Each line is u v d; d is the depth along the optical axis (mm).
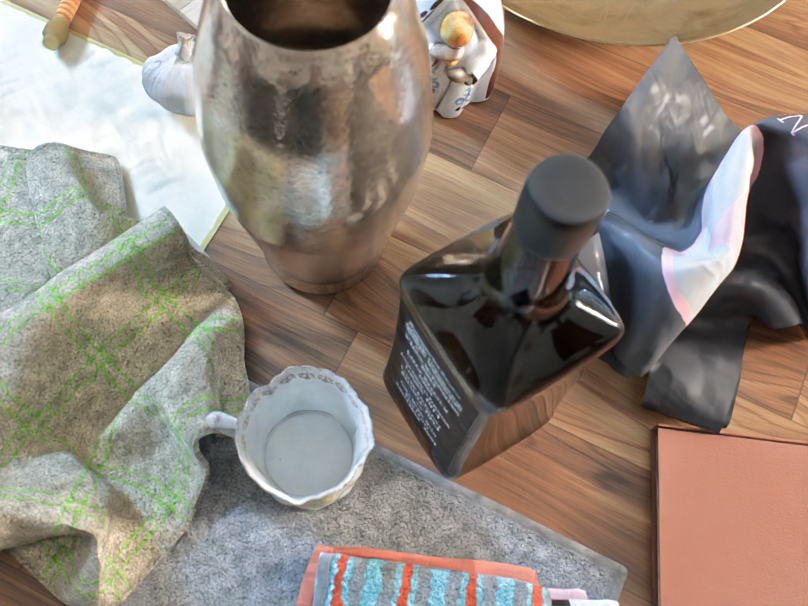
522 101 664
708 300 574
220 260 600
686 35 645
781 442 561
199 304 575
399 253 609
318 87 372
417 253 610
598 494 552
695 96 638
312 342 580
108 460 535
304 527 530
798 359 595
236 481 538
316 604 502
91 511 490
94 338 546
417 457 555
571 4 683
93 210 561
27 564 514
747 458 552
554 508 547
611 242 557
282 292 593
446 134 649
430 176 635
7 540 491
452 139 648
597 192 323
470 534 534
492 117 657
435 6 569
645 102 612
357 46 366
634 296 544
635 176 611
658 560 535
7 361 509
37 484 498
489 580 501
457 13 566
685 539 530
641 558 538
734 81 682
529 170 641
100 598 495
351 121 390
